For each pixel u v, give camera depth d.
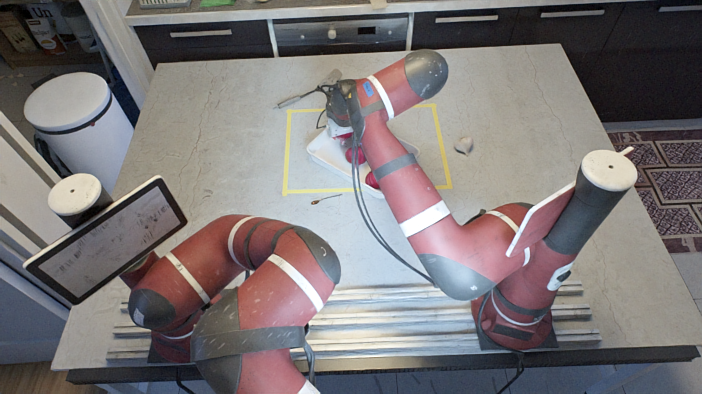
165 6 1.891
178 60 2.088
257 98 1.798
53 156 2.377
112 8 1.779
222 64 1.937
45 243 1.344
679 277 1.274
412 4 1.850
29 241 1.271
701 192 2.305
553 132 1.625
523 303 1.027
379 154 0.910
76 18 2.900
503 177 1.512
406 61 0.929
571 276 1.289
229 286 1.313
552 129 1.634
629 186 0.688
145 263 0.887
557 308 1.204
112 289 1.323
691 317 1.205
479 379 1.815
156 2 1.883
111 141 1.990
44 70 3.142
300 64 1.916
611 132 2.576
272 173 1.563
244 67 1.919
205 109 1.772
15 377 1.893
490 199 1.460
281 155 1.611
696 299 1.977
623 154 0.786
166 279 0.874
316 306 0.602
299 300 0.581
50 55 3.110
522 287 1.006
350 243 1.383
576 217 0.770
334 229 1.416
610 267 1.301
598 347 1.168
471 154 1.578
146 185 0.789
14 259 1.279
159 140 1.680
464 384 1.806
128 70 2.002
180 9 1.891
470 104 1.729
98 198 0.725
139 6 1.918
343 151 1.609
